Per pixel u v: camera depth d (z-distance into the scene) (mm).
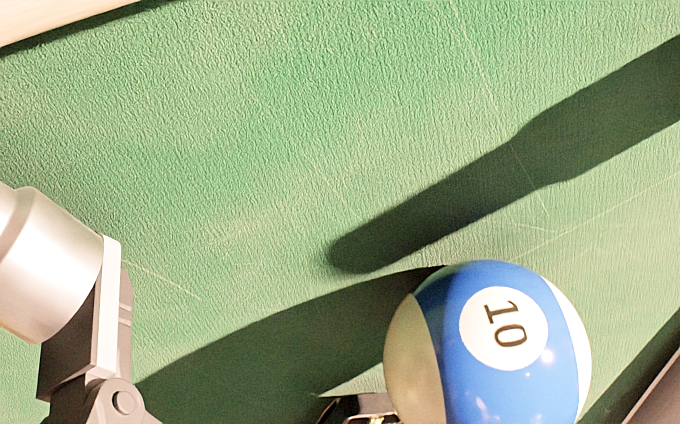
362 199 186
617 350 268
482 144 177
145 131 162
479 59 158
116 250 175
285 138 168
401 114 167
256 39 148
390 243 201
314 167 176
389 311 226
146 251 191
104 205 177
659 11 153
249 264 200
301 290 212
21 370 227
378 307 223
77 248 158
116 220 181
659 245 219
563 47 158
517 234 205
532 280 186
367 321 228
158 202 178
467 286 184
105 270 168
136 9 139
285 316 221
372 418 249
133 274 198
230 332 224
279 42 149
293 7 143
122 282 176
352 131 169
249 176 176
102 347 155
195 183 175
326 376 251
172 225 185
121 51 146
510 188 190
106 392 147
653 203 203
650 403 292
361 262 205
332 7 144
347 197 185
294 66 154
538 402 169
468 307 179
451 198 190
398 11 146
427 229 198
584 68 163
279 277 206
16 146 160
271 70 154
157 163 169
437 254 207
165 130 162
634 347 268
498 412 170
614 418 318
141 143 164
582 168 188
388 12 146
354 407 247
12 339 214
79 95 152
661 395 288
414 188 186
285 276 206
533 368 169
